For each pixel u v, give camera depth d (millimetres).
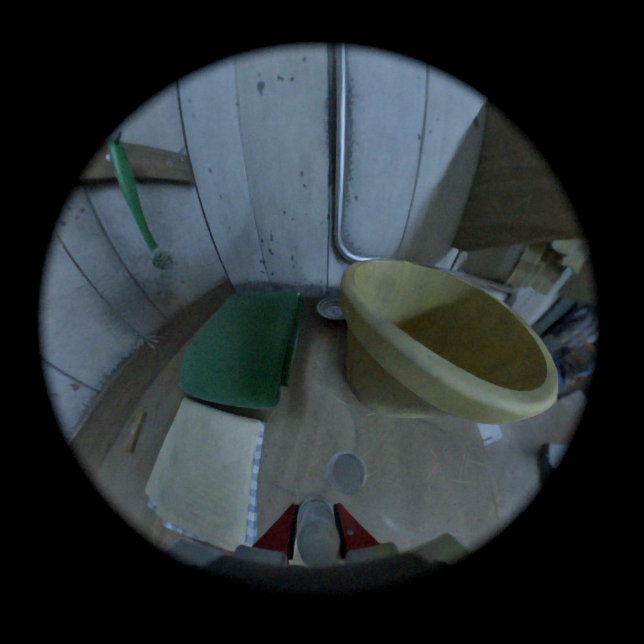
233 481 76
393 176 166
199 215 228
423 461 90
